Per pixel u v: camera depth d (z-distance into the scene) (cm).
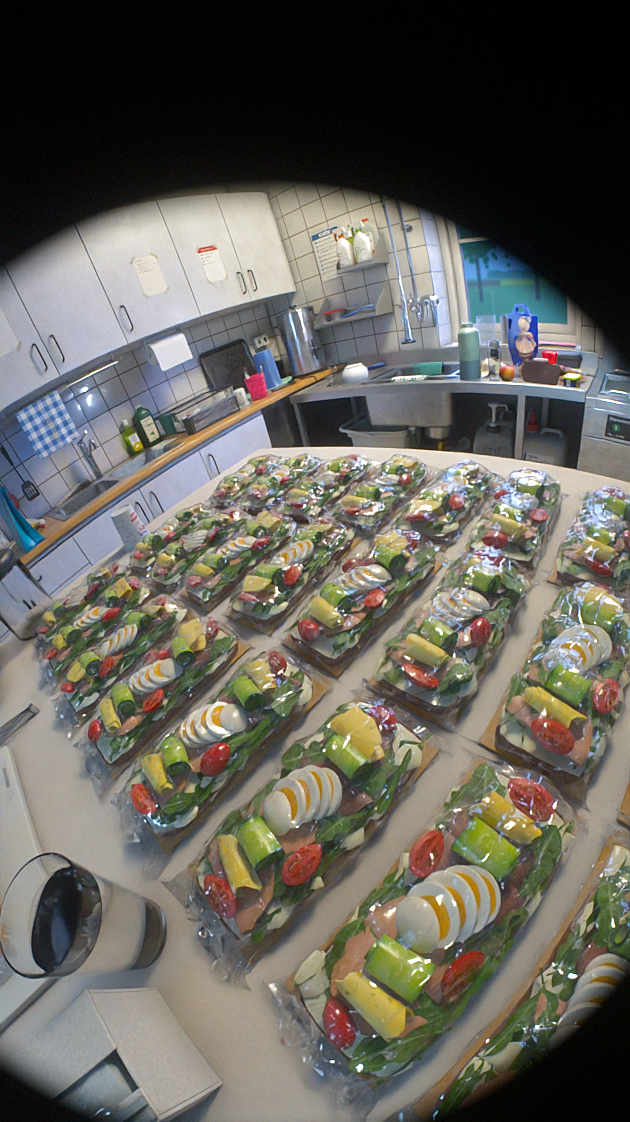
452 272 134.8
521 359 123.0
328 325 176.1
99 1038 15.4
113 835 34.5
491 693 31.2
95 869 32.5
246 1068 18.5
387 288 150.5
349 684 37.5
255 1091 17.3
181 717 42.3
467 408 152.9
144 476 155.1
